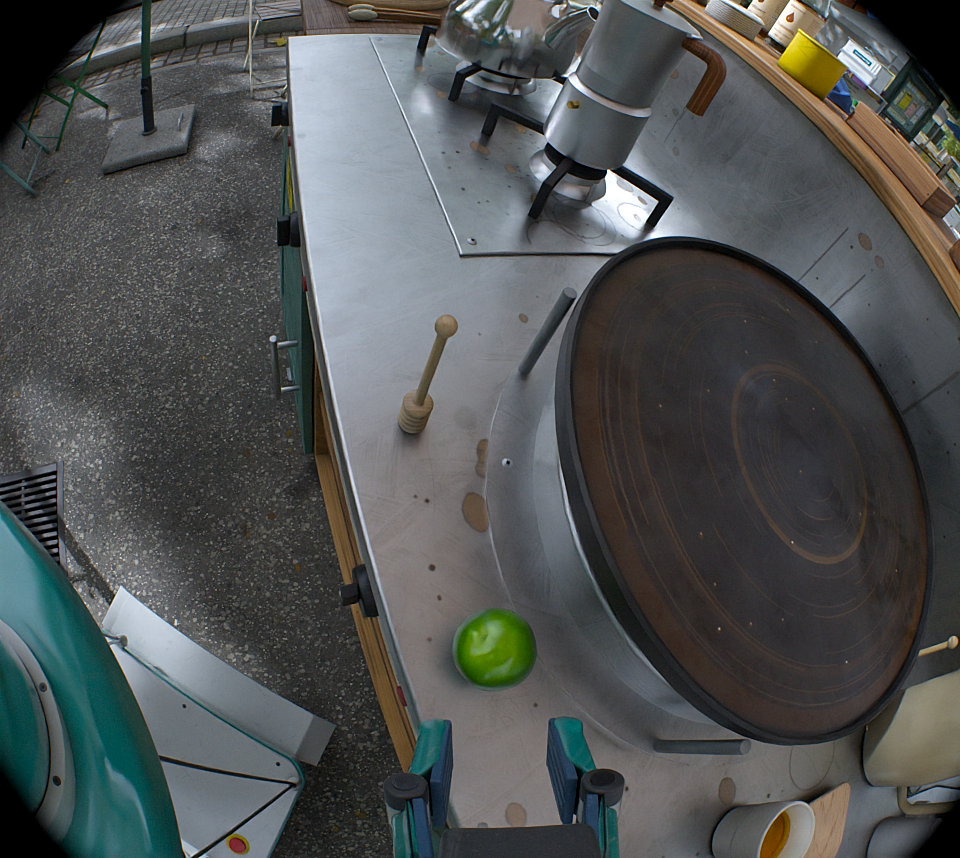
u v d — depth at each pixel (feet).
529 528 1.173
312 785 3.183
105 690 0.733
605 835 0.400
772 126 1.621
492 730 0.983
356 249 1.394
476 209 1.579
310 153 1.532
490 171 1.695
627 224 1.779
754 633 0.874
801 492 1.057
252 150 5.624
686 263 1.271
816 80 1.421
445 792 0.523
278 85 6.452
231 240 4.934
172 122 5.295
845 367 1.346
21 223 4.196
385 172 1.572
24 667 0.587
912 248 1.237
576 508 0.887
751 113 1.690
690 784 1.024
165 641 2.874
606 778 0.493
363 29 2.120
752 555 0.944
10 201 4.250
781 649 0.876
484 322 1.402
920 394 1.353
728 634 0.858
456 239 1.495
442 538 1.128
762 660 0.854
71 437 3.614
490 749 0.964
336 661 3.654
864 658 0.928
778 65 1.521
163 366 4.164
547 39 1.691
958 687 0.923
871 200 1.333
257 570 3.755
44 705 0.589
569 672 1.063
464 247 1.487
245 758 2.564
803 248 1.703
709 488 0.977
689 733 1.063
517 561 1.136
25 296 3.903
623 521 0.892
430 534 1.124
